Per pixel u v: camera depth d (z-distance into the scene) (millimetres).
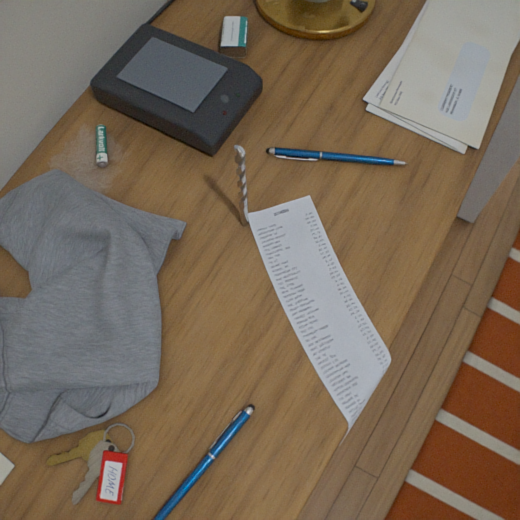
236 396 449
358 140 537
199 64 531
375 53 579
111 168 532
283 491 420
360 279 484
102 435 435
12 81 505
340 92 559
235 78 526
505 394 1217
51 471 428
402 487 1150
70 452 431
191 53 537
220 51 584
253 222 504
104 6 567
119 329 445
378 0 610
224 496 420
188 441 436
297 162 529
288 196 515
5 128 529
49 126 590
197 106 512
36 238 469
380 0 610
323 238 498
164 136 544
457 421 1199
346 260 491
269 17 586
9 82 502
